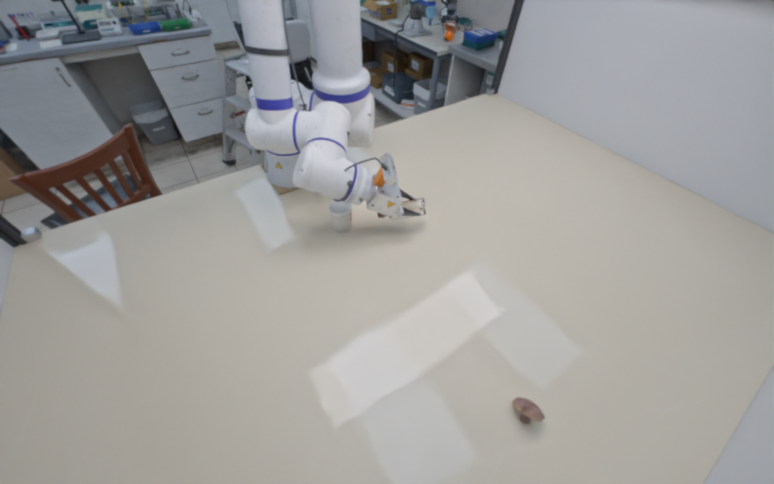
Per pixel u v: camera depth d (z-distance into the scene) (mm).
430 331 709
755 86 873
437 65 2228
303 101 823
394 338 696
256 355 662
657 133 1101
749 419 586
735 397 631
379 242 887
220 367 643
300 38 2703
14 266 798
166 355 657
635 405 616
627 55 1086
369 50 3795
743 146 938
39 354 651
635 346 698
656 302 777
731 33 872
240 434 565
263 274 802
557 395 625
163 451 545
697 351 694
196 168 2552
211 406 595
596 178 1122
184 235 885
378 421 585
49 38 1962
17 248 837
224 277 793
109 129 2294
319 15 689
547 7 1239
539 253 875
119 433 561
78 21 2230
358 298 762
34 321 700
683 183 1094
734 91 910
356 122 872
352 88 800
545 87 1371
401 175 1102
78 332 685
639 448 567
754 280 832
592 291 794
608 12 1084
